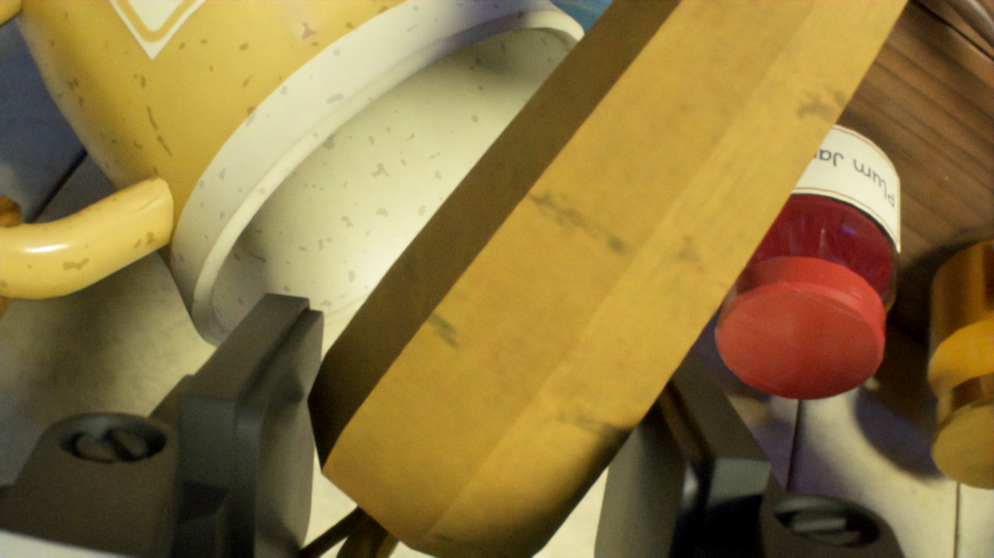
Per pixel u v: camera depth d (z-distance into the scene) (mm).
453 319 92
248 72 133
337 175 206
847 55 86
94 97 147
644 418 106
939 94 359
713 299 93
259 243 192
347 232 201
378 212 204
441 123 202
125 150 146
